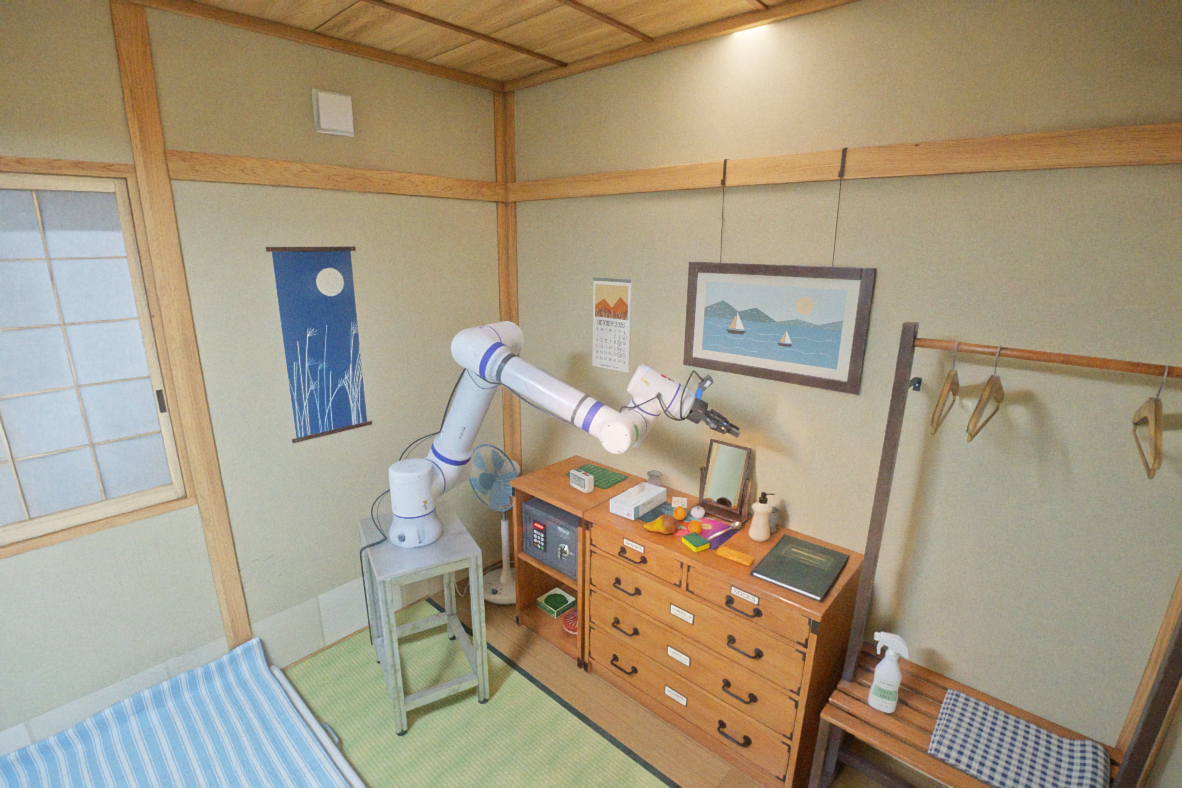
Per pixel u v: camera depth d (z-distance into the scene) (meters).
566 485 2.349
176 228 1.731
